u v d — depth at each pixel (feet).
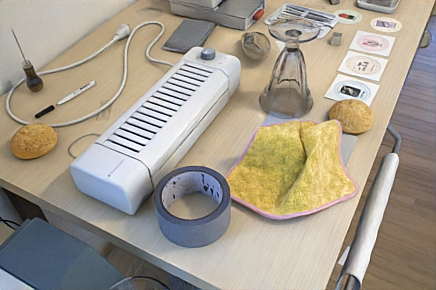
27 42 2.776
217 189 1.940
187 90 2.287
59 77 2.820
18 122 2.494
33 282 1.581
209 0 3.119
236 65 2.484
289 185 2.055
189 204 2.016
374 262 4.892
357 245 2.075
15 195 2.748
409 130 6.439
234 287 1.706
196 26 3.125
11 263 1.643
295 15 3.263
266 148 2.048
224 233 1.889
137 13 3.420
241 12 3.129
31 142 2.225
